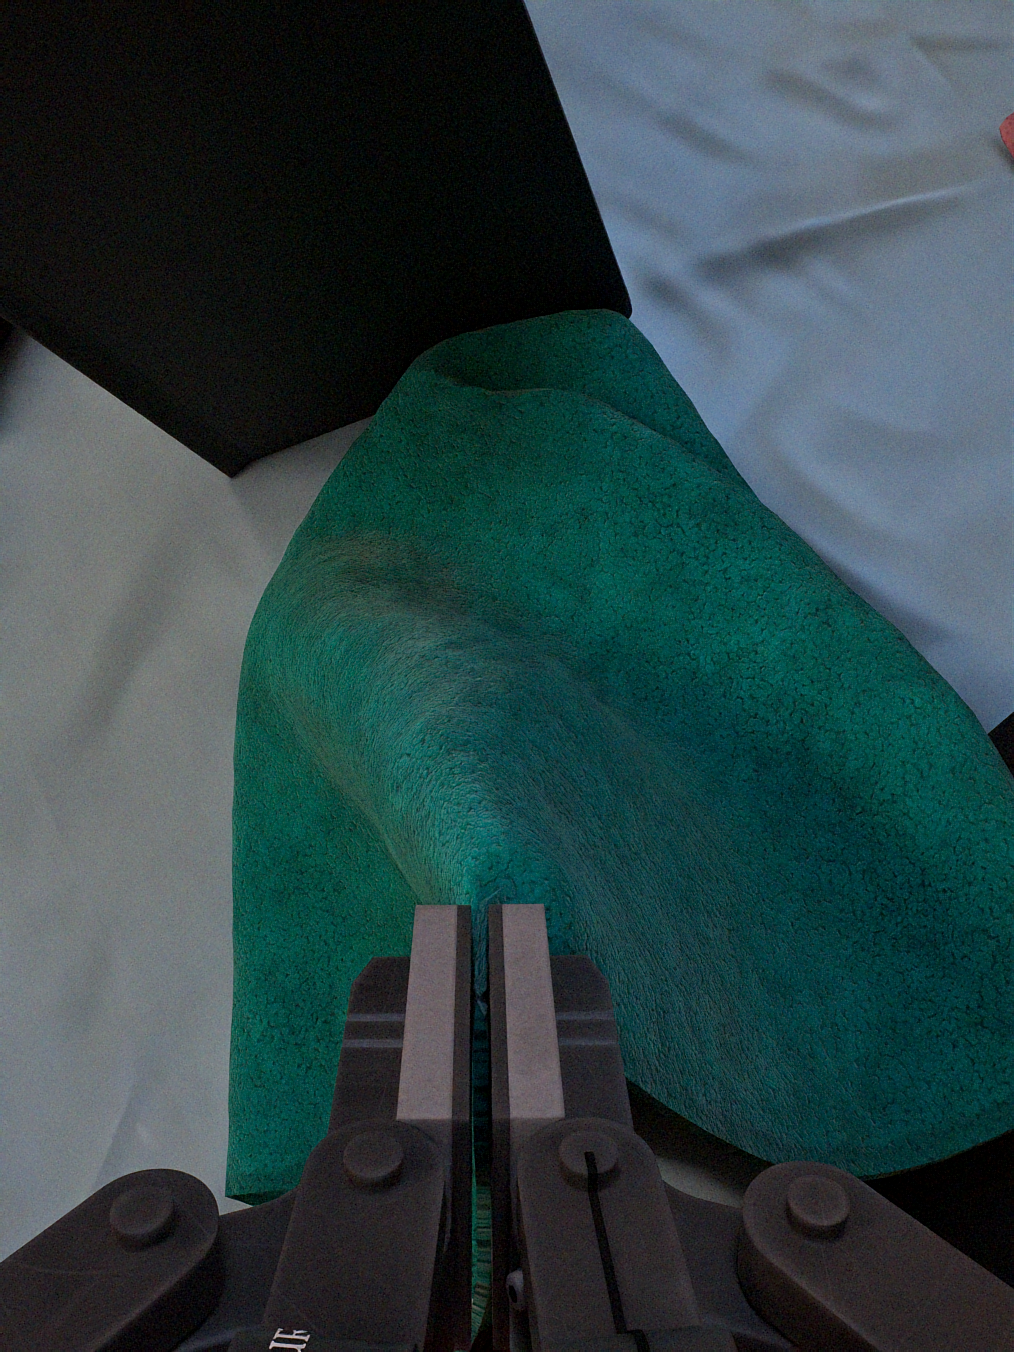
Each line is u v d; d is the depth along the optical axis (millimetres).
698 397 268
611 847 176
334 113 189
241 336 246
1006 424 245
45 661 317
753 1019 189
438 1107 98
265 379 265
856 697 220
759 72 274
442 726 166
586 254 244
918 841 208
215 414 276
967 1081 190
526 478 262
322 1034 269
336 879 272
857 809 216
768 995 196
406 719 175
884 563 250
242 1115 267
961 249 253
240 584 300
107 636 311
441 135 200
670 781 216
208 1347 81
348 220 217
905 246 257
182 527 308
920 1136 188
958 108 257
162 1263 81
